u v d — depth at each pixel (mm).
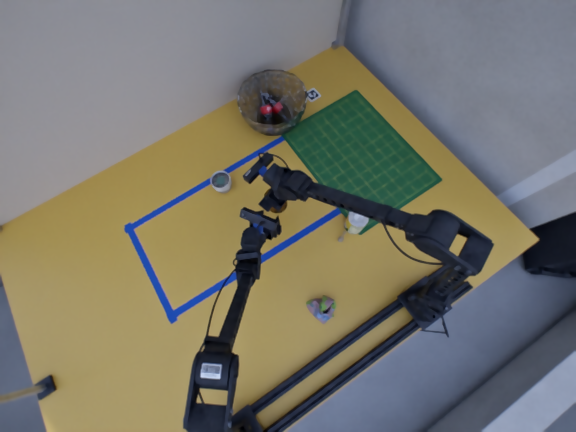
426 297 866
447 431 1536
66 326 1104
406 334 1012
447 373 1751
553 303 1853
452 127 1321
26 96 911
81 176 1286
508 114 1073
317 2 1238
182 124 1371
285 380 999
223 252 1172
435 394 1717
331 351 1005
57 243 1218
